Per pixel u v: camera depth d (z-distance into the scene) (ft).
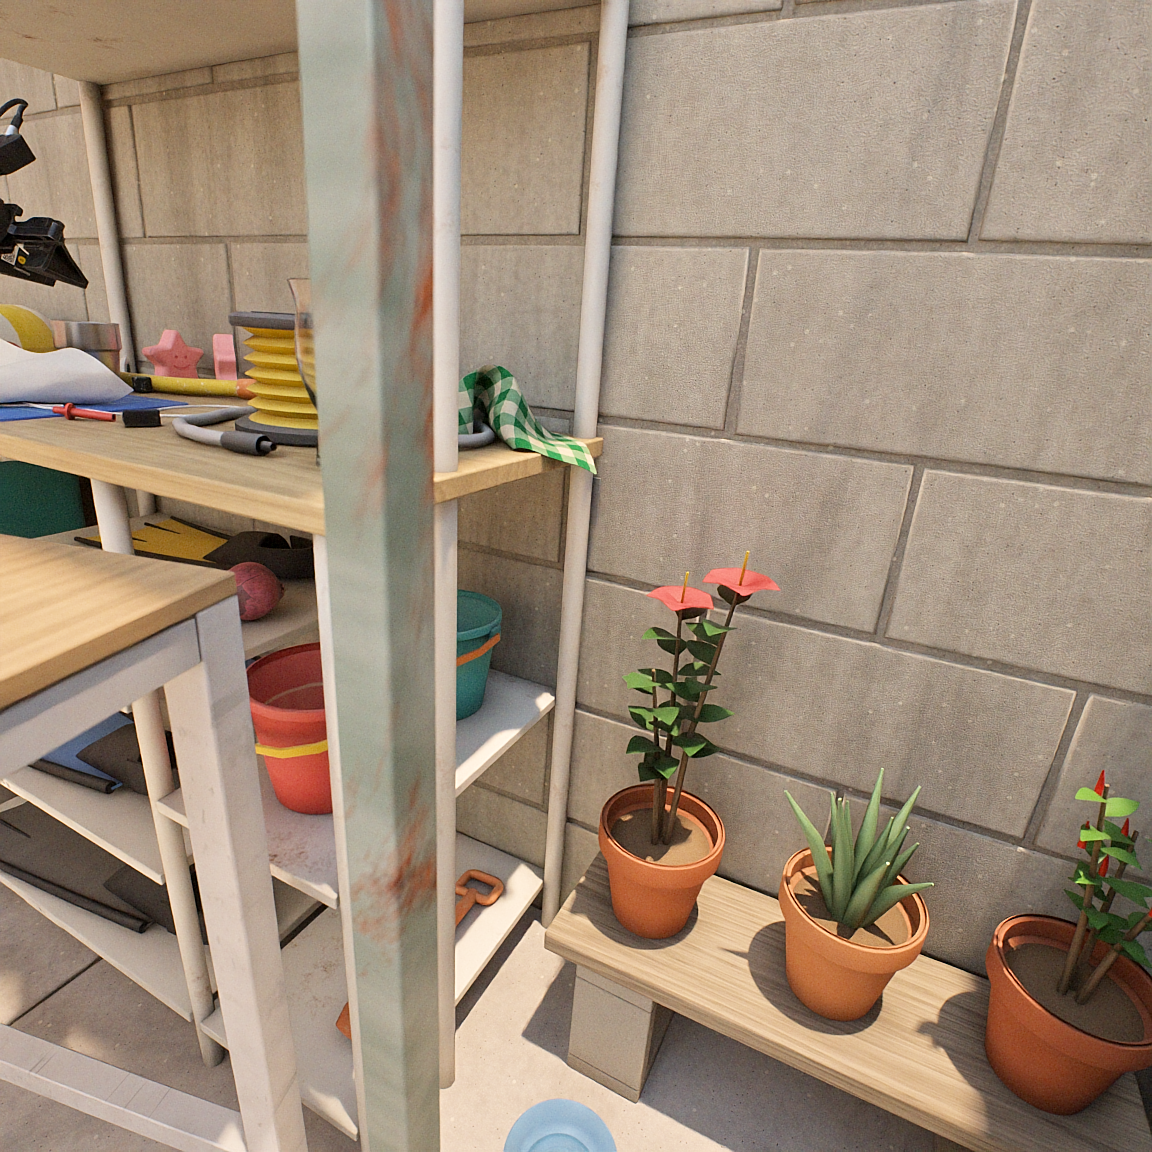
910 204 2.024
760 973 2.522
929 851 2.572
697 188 2.278
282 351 2.028
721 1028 2.367
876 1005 2.421
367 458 0.999
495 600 3.169
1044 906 2.435
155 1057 2.739
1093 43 1.737
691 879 2.439
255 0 2.351
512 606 3.134
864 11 1.939
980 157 1.916
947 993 2.483
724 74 2.145
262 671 2.296
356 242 0.901
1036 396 2.018
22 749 1.046
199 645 1.401
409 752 1.212
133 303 3.729
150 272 3.598
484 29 2.441
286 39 2.680
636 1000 2.536
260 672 2.287
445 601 1.971
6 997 2.920
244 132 3.061
